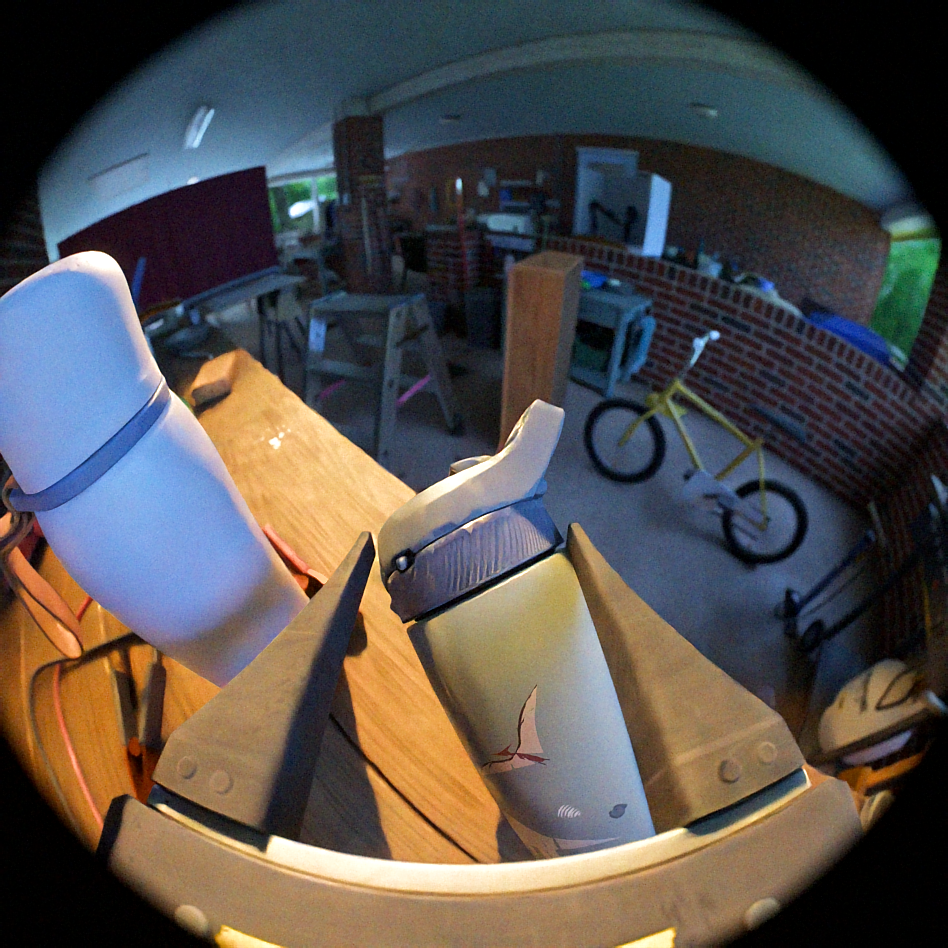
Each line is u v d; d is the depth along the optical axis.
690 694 0.051
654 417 1.304
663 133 2.603
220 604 0.091
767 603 1.044
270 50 0.790
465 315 2.719
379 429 1.218
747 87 0.813
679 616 1.065
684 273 1.618
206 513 0.084
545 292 1.133
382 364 1.129
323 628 0.075
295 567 0.224
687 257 3.406
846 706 0.463
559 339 1.273
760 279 2.812
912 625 0.554
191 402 0.434
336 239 3.439
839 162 0.996
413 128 3.646
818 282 2.439
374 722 0.163
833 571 0.785
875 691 0.382
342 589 0.089
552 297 1.136
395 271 5.302
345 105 2.097
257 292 1.751
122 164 1.306
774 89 0.653
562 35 0.935
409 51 1.243
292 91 1.540
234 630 0.099
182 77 0.634
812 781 0.093
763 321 1.411
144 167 1.694
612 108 2.219
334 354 2.662
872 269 1.717
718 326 1.643
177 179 2.765
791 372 1.416
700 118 1.733
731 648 0.942
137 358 0.061
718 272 3.216
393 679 0.183
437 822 0.122
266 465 0.321
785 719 0.695
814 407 1.384
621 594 0.081
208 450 0.091
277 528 0.264
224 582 0.092
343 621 0.085
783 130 1.127
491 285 2.698
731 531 1.216
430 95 1.900
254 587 0.108
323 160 5.058
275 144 3.033
